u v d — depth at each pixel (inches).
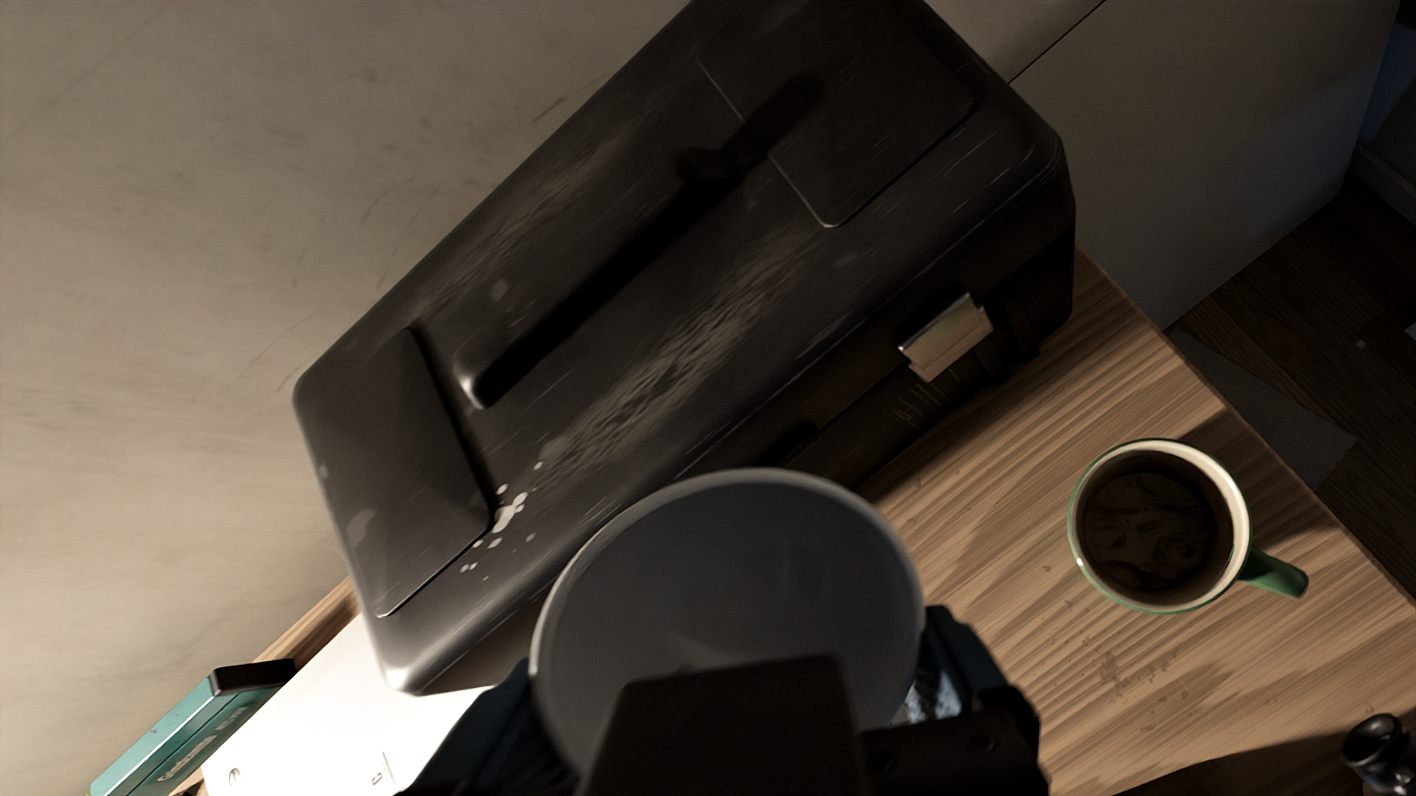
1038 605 14.73
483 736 4.31
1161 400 14.72
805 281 9.71
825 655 3.51
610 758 2.69
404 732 18.58
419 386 11.64
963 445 15.91
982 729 4.14
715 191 10.37
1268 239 42.07
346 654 19.76
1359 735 9.87
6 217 10.48
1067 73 23.00
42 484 14.14
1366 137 40.01
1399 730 9.11
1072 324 15.63
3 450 13.16
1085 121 25.27
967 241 9.50
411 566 10.94
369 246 14.15
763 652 7.13
